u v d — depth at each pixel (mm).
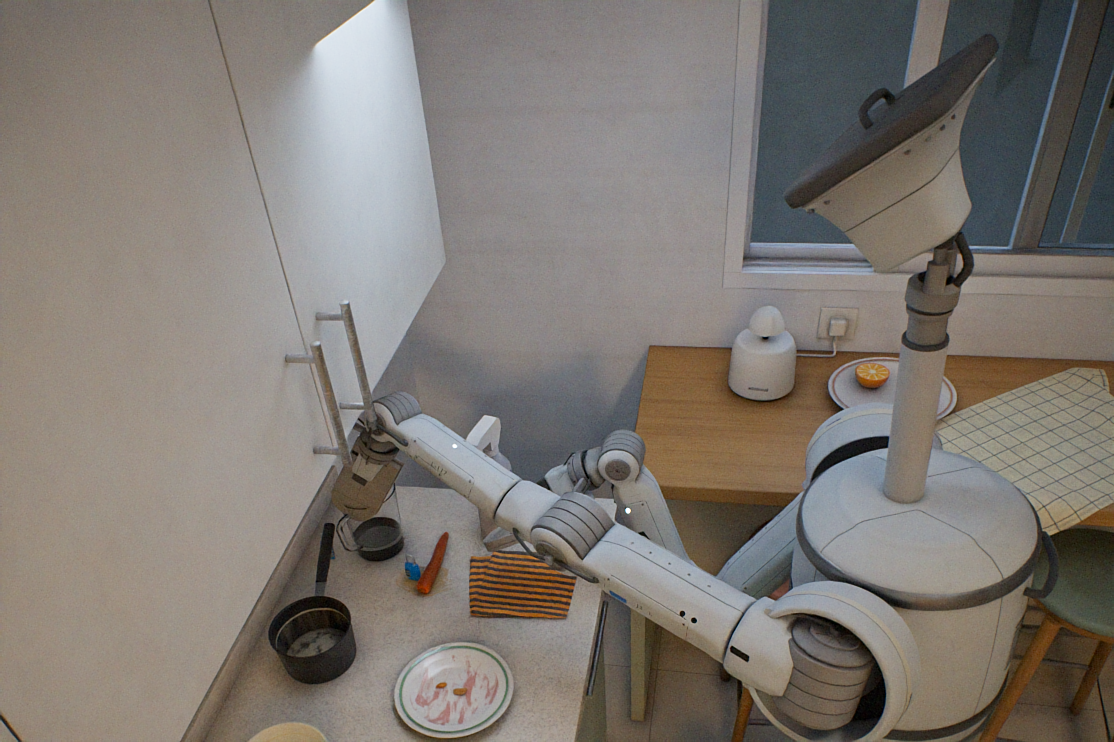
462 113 1936
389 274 1266
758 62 1827
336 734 1469
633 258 2089
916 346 1029
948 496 1172
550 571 1697
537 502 1330
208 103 794
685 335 2199
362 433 1466
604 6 1736
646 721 2496
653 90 1826
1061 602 1837
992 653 1181
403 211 1303
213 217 818
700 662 2631
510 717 1462
